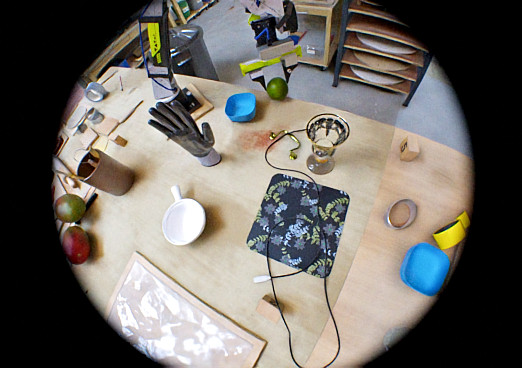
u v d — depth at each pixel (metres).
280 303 0.387
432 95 1.406
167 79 0.534
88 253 0.486
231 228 0.474
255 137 0.574
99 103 0.865
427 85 1.456
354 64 1.346
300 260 0.413
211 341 0.365
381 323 0.333
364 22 1.130
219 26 2.499
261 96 0.641
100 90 0.819
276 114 0.596
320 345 0.339
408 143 0.426
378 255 0.388
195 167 0.571
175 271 0.454
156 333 0.387
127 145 0.675
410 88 1.323
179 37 1.242
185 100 0.643
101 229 0.547
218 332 0.371
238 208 0.492
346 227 0.425
